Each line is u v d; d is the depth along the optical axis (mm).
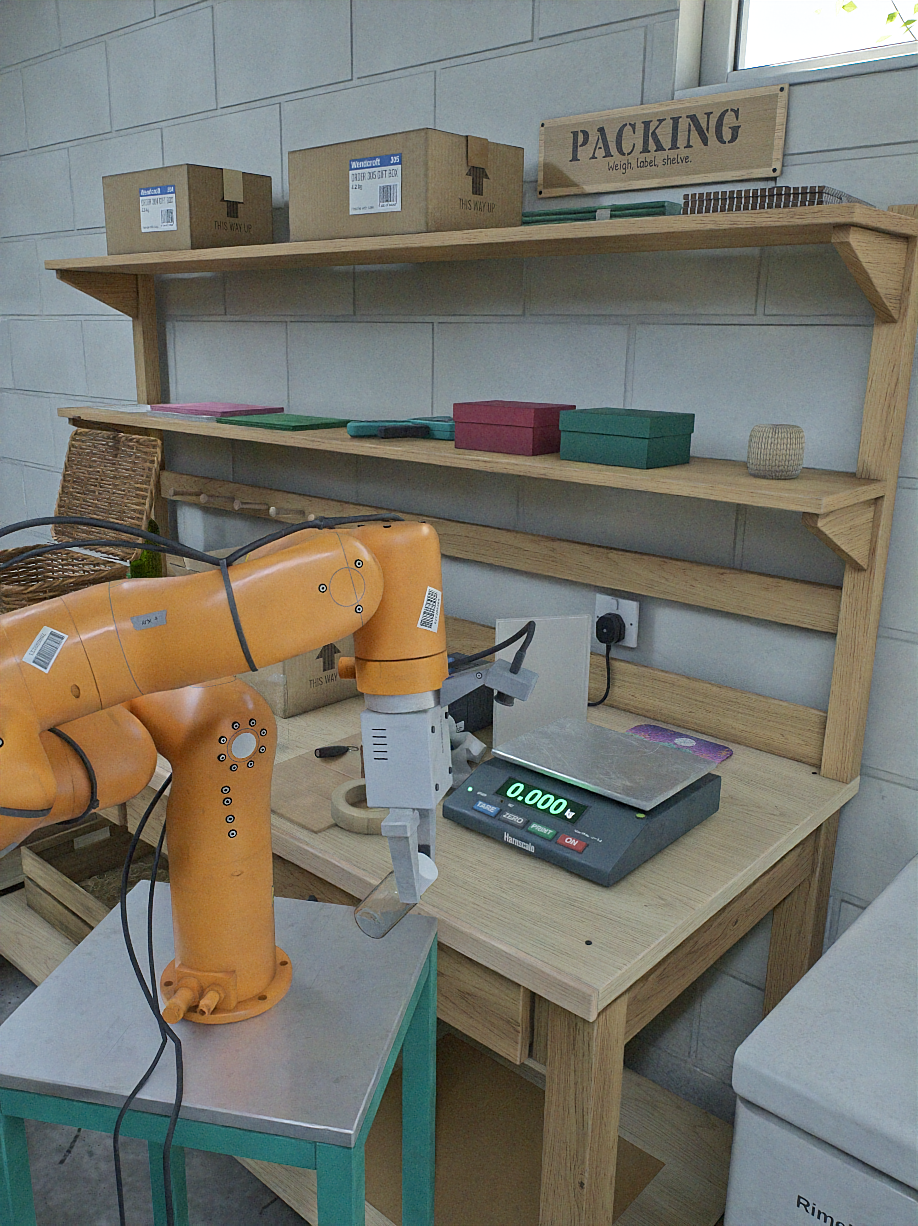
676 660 1769
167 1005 897
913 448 1443
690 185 1590
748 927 1410
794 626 1612
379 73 1969
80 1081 855
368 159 1654
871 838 1593
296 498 2304
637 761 1397
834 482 1380
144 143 2508
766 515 1609
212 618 674
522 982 1101
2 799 617
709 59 1607
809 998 1097
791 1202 1011
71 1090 854
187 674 693
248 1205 1859
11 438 3275
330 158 1716
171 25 2355
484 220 1685
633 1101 1881
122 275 2491
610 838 1257
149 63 2436
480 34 1796
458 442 1714
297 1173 1710
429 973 1087
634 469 1484
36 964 2260
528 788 1365
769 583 1578
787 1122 1011
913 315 1363
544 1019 1156
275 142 2197
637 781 1335
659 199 1629
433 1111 1157
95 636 675
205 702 870
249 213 2124
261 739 889
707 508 1675
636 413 1532
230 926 921
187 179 2002
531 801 1343
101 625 679
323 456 2285
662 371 1683
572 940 1127
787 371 1543
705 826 1393
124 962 1016
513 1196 1670
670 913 1182
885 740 1549
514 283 1848
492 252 1686
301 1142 820
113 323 2752
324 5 2028
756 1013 1796
